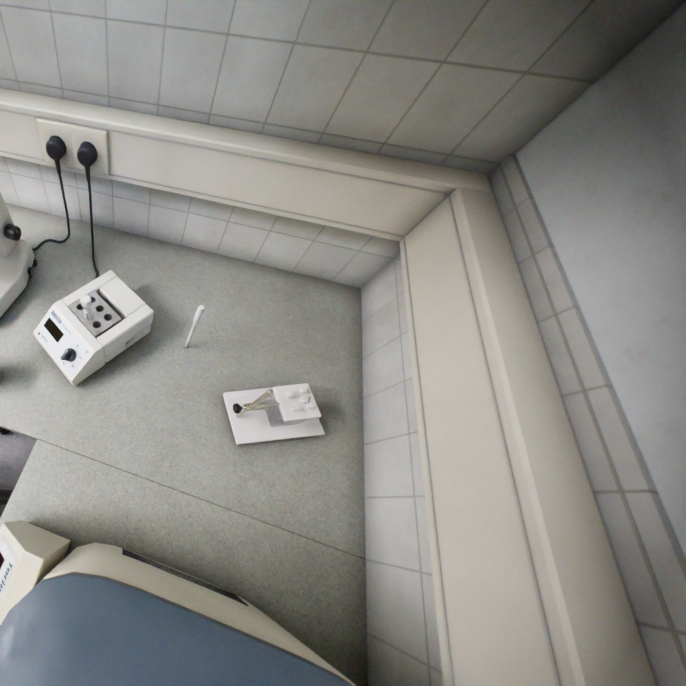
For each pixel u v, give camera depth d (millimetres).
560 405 303
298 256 714
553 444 286
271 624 334
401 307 576
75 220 846
